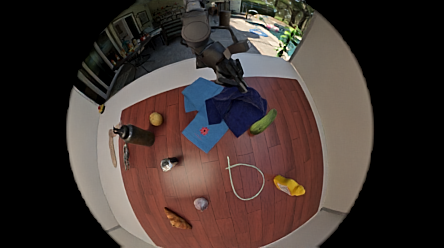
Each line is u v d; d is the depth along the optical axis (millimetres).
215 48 176
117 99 443
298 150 367
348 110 156
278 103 424
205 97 418
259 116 344
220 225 284
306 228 175
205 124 389
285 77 476
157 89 443
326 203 221
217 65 214
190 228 261
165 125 392
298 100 435
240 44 140
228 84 240
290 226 248
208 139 377
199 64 451
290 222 259
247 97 312
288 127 394
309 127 396
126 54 759
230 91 383
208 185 336
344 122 203
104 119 404
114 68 725
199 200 291
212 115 395
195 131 384
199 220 290
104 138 366
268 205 307
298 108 422
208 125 389
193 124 391
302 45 313
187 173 346
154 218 271
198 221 288
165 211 273
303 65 415
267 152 368
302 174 336
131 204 274
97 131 375
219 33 1883
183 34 111
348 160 149
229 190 331
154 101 423
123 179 313
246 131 388
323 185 301
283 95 437
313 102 441
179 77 459
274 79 464
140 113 407
